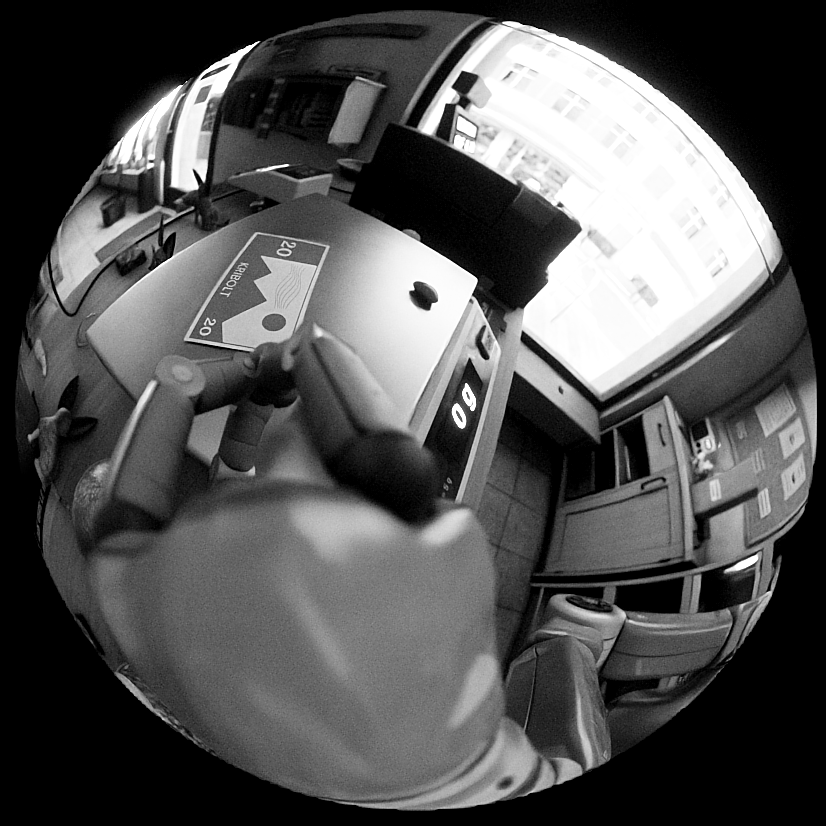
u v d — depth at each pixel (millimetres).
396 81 510
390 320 191
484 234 397
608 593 791
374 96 553
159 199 1192
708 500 611
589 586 901
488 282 462
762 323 462
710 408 947
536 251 386
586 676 80
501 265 429
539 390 1230
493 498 1387
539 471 1625
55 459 74
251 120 603
